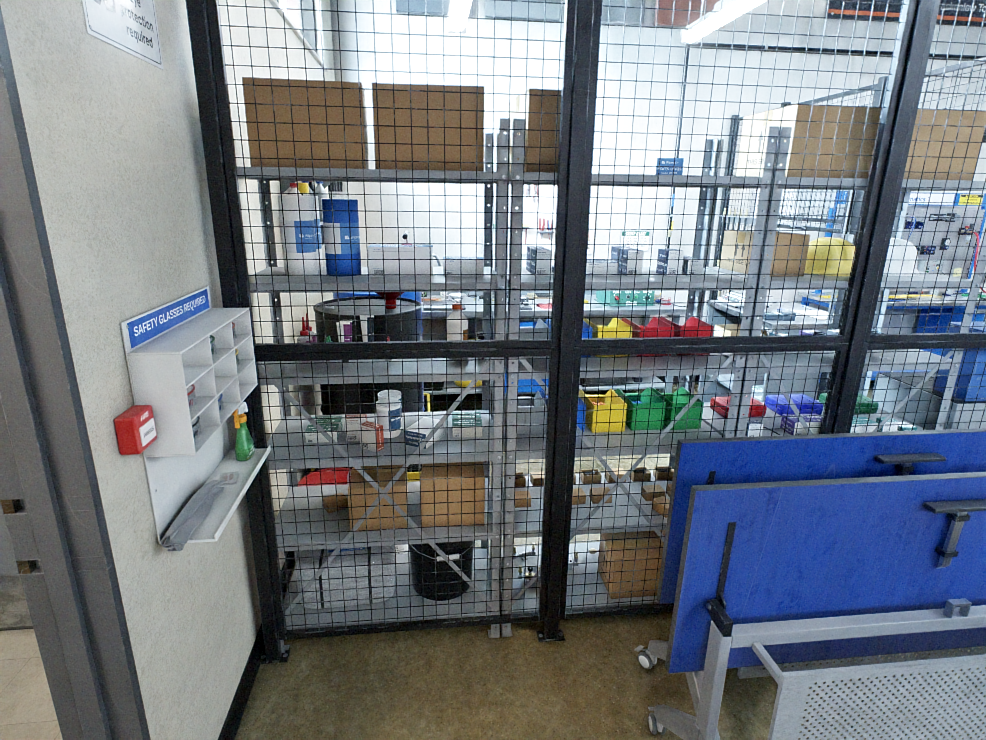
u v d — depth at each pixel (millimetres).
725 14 3266
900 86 1873
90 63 1170
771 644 1490
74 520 1140
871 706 1404
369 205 4801
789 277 2157
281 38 2791
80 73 1135
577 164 1809
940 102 5120
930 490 1515
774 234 1993
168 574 1472
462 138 1833
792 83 4922
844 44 4880
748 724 1976
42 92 1019
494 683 2127
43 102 1022
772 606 1581
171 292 1523
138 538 1324
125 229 1294
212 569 1770
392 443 2182
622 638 2353
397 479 2087
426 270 2040
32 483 1092
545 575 2257
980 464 1864
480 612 2286
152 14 1442
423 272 2041
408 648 2286
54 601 1167
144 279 1377
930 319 5445
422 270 2039
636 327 2244
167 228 1506
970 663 1401
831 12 4769
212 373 1492
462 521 2236
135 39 1353
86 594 1189
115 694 1266
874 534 1541
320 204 2970
